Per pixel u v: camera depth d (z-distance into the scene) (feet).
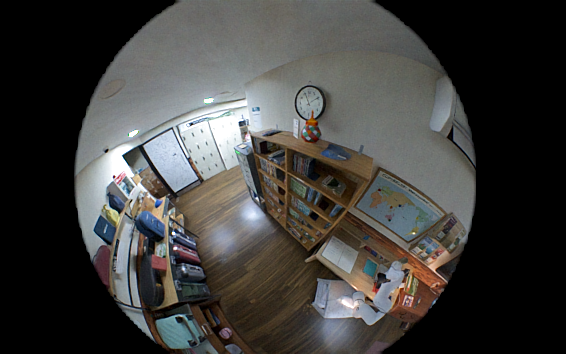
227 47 0.808
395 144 1.109
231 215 6.618
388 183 1.472
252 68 1.969
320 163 2.771
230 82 2.822
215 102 6.614
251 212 6.758
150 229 1.896
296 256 4.395
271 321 1.967
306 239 3.945
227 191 8.539
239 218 6.418
